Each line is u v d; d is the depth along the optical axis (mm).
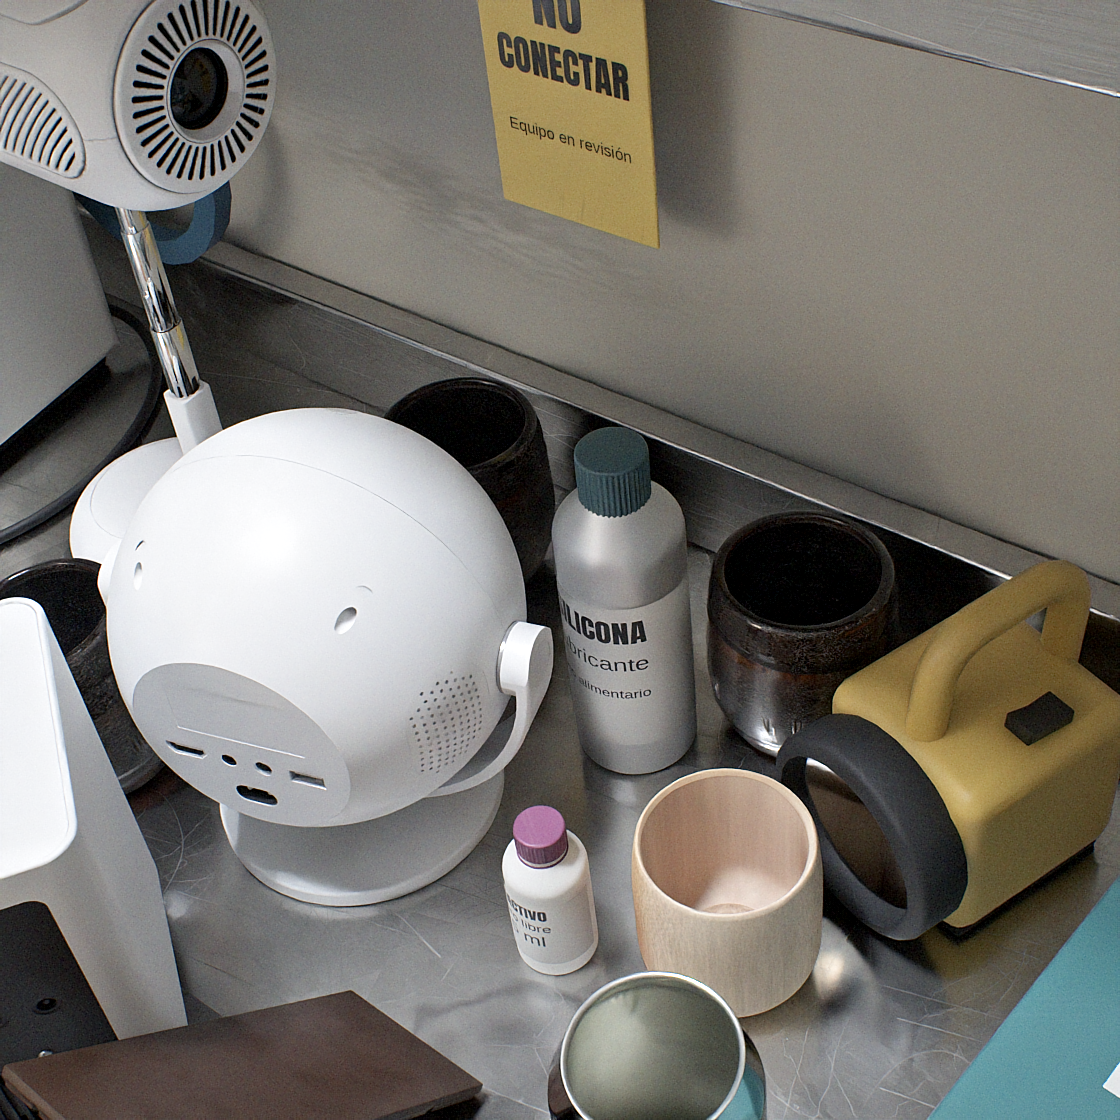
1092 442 649
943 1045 606
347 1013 622
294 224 888
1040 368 642
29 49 581
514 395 762
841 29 315
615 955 647
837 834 649
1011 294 629
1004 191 603
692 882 650
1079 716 601
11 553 851
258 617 565
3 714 534
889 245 651
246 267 910
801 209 667
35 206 858
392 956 656
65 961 521
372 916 670
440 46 737
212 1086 539
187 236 872
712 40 642
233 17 607
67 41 574
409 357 857
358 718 575
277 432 603
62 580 713
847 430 727
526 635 610
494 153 758
